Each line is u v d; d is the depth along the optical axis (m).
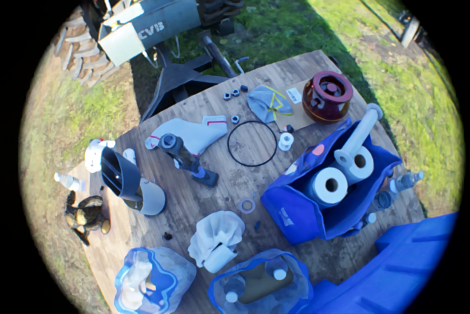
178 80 1.026
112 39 0.826
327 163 0.765
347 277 0.618
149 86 1.650
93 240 0.703
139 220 0.732
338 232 0.448
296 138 0.805
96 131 1.553
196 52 1.742
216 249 0.416
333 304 0.386
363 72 1.603
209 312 0.607
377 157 0.556
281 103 0.830
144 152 0.820
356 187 0.719
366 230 0.672
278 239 0.691
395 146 1.363
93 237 0.707
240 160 0.788
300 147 0.793
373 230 0.668
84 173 0.807
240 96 0.877
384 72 1.612
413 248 0.353
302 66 0.922
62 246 1.213
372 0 2.221
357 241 0.662
